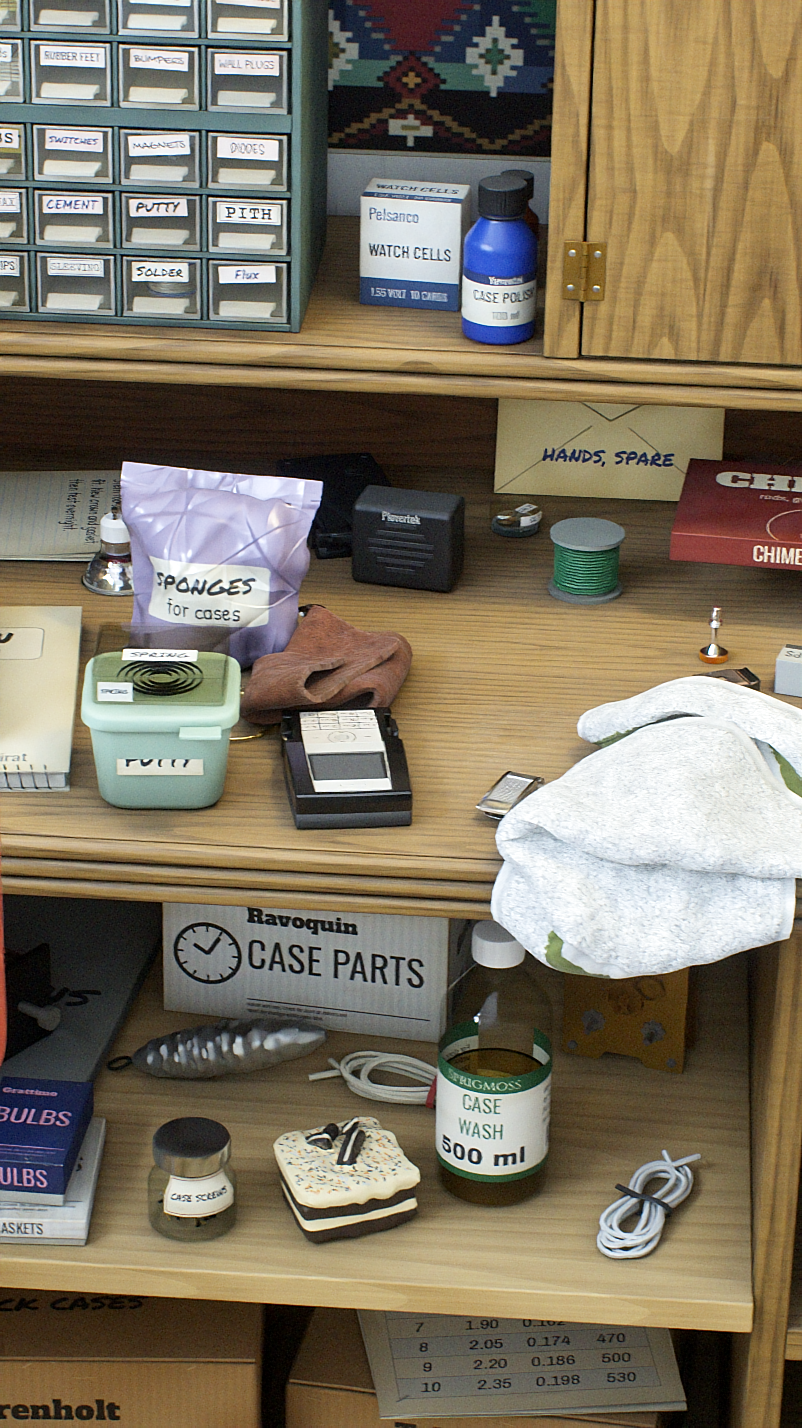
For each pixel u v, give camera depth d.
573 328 2.296
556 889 2.056
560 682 2.308
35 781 2.160
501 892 2.084
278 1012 2.507
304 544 2.279
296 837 2.115
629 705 2.175
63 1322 2.460
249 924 2.481
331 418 2.618
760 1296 2.234
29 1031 2.448
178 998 2.518
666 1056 2.460
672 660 2.341
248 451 2.634
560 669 2.326
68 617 2.350
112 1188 2.326
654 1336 2.552
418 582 2.427
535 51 2.524
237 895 2.110
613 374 2.305
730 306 2.280
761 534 2.363
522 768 2.199
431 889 2.098
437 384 2.318
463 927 2.514
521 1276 2.247
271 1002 2.505
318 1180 2.263
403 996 2.481
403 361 2.313
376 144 2.562
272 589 2.276
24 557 2.462
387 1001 2.485
